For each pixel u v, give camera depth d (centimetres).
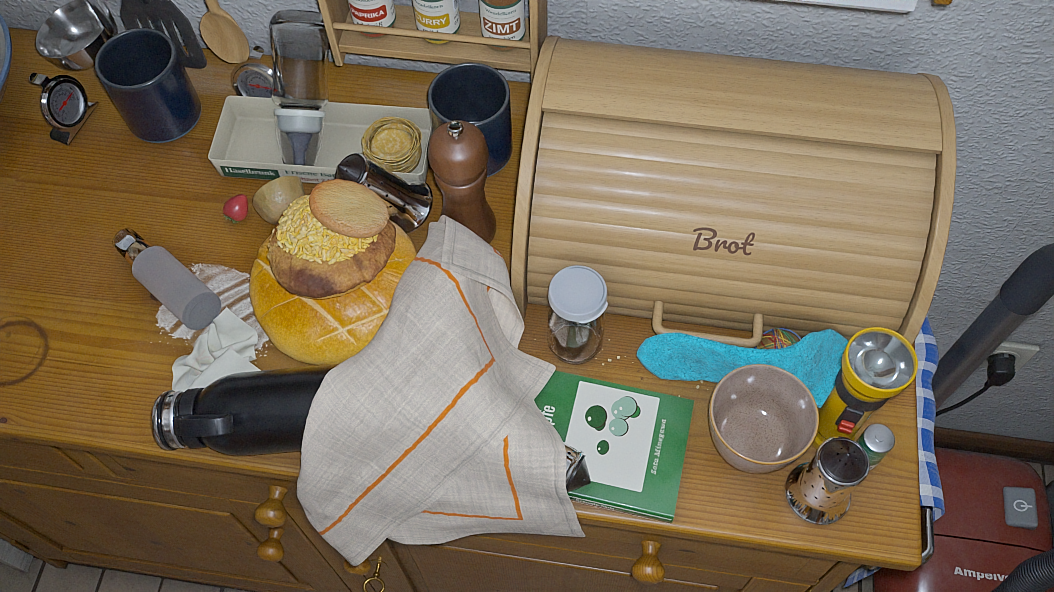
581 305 84.2
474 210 93.9
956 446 176.2
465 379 82.3
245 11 106.9
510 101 97.2
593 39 102.5
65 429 90.8
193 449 89.6
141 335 95.2
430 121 104.8
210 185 103.4
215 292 97.3
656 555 96.6
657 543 96.8
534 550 109.2
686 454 88.4
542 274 89.9
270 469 88.8
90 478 111.9
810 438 81.8
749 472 84.9
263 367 93.4
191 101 104.1
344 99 108.4
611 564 109.4
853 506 85.9
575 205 85.7
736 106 84.9
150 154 105.4
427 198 97.8
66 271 98.8
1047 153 107.1
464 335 85.0
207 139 106.2
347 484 87.7
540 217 86.6
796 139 84.5
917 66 98.9
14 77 110.9
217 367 90.4
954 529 148.3
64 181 104.0
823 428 85.4
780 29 97.3
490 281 88.6
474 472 84.9
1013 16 91.5
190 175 104.0
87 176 104.2
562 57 88.9
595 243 86.9
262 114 106.6
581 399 89.4
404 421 82.6
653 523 85.6
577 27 101.4
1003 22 92.3
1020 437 172.0
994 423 168.6
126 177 104.1
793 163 83.9
